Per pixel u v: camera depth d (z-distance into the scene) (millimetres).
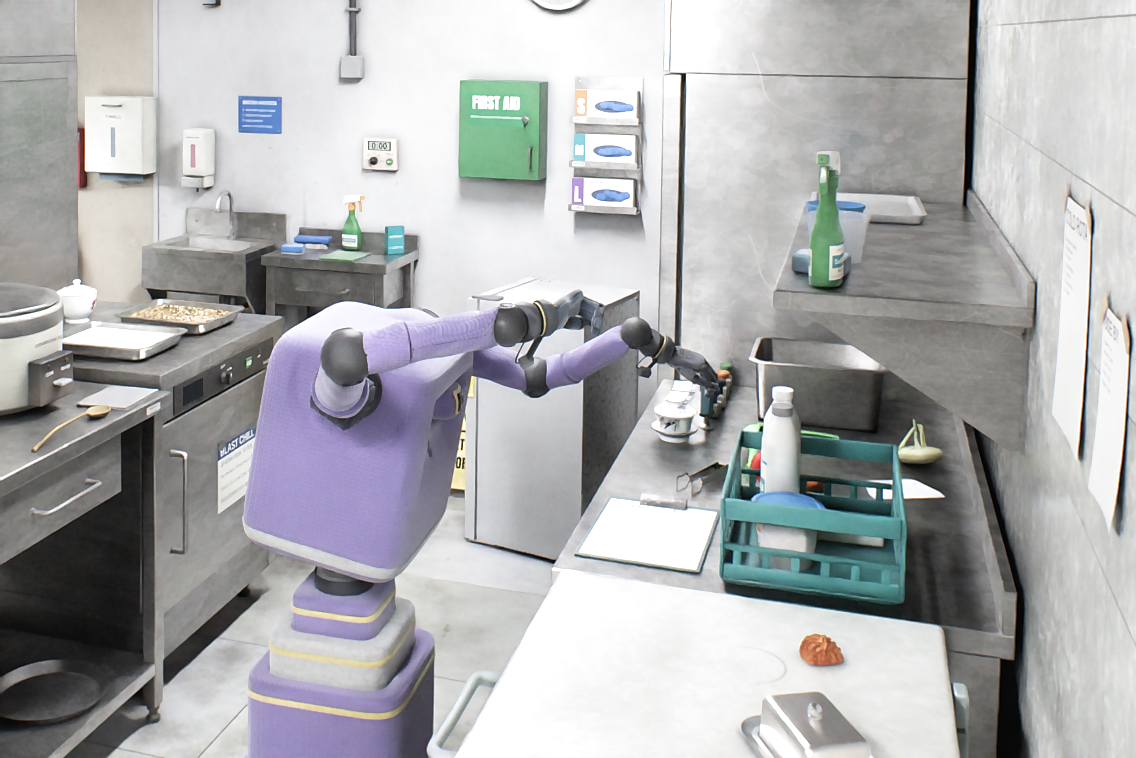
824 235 2121
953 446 2925
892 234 2710
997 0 2724
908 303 2046
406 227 5310
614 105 4922
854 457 2474
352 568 2499
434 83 5240
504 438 4397
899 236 2684
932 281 2199
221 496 3666
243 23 5500
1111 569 1356
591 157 4964
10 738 2936
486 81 5024
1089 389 1514
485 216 5199
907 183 3256
